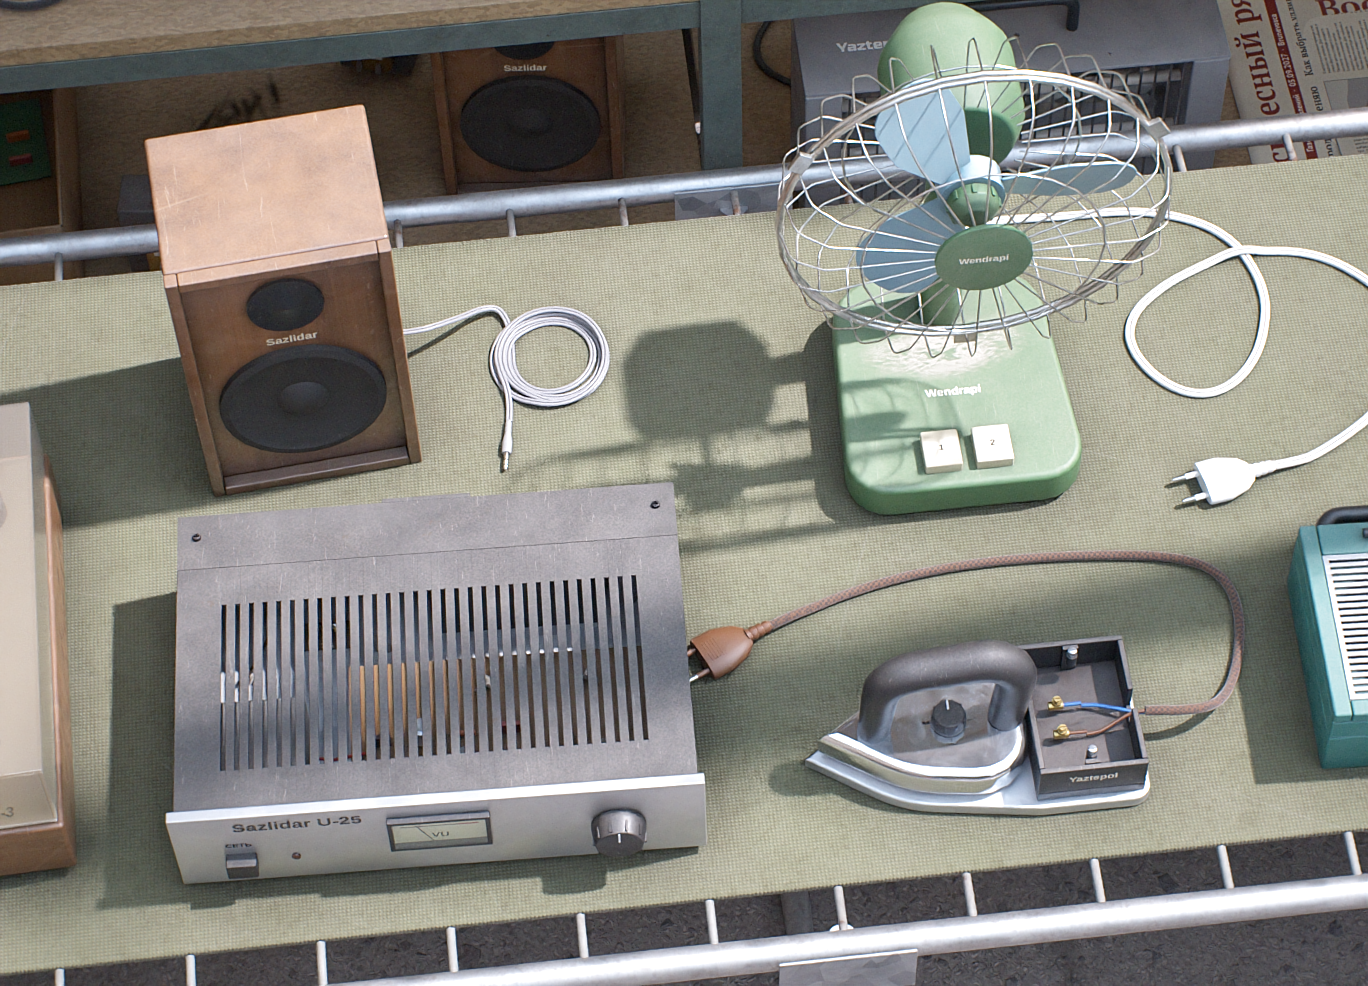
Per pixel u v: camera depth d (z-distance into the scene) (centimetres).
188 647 223.1
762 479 240.3
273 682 221.4
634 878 222.3
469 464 241.6
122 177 278.4
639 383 245.4
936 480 235.6
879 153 277.2
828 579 235.4
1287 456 240.5
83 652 233.2
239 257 221.9
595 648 230.9
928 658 217.3
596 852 222.3
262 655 222.6
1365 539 228.0
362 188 225.1
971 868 222.3
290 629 232.3
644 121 291.2
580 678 221.1
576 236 253.3
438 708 220.0
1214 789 225.3
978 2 266.0
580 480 240.6
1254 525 237.2
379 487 240.6
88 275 282.8
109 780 227.4
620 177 284.4
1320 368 244.9
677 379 245.5
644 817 218.8
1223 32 269.0
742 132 290.3
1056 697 225.3
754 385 245.1
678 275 251.0
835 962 219.1
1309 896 220.7
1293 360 245.4
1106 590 234.4
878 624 233.2
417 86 294.0
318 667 230.5
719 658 230.3
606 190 255.9
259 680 221.5
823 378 245.3
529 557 226.6
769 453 241.6
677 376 245.7
